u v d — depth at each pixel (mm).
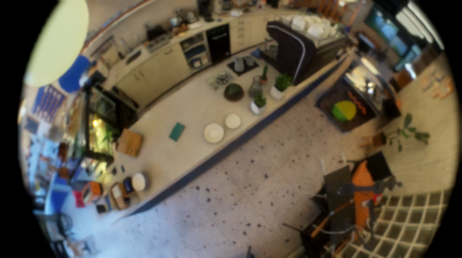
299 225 1414
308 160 1745
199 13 1652
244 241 1355
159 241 1271
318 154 1773
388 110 1487
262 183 1645
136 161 848
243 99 1038
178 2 1268
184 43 1644
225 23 1609
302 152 1788
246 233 1400
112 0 493
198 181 1645
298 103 2076
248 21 1814
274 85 972
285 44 784
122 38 1089
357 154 1752
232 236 1383
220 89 1073
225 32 1796
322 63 949
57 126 752
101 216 614
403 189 530
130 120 1556
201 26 1527
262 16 1840
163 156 872
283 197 1573
